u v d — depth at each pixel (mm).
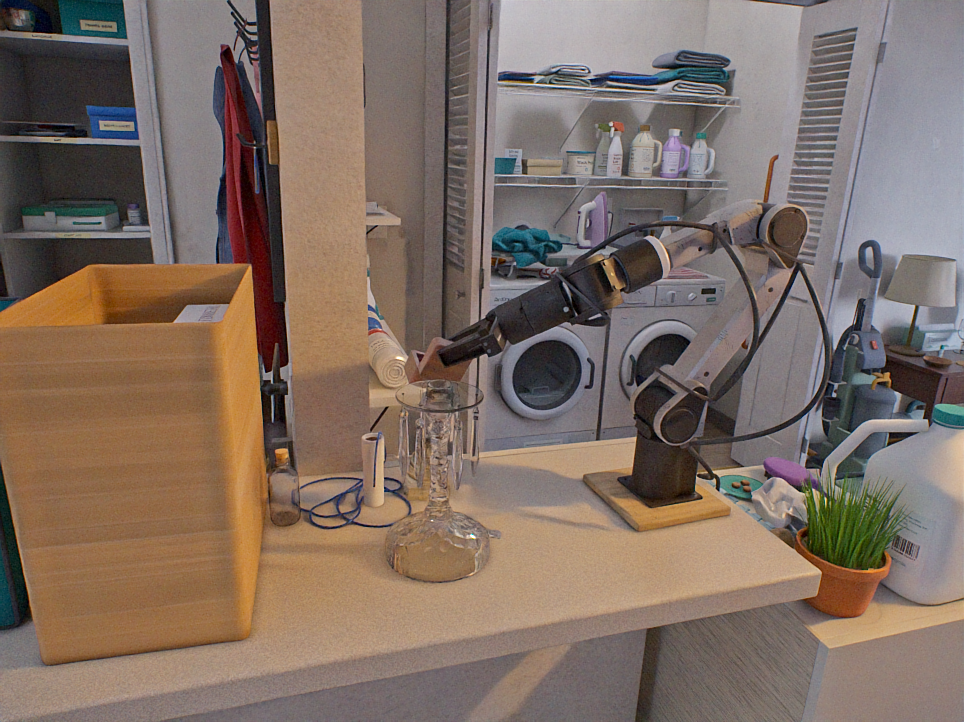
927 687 915
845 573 850
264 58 1065
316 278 927
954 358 2987
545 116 3466
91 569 610
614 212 3740
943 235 3112
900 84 2798
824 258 2623
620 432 3309
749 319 892
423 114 2287
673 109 3656
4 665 627
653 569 806
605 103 3537
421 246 2422
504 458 1087
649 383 955
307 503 930
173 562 626
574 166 3247
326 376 973
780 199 2820
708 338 908
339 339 962
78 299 764
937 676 914
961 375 2797
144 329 558
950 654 908
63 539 595
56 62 2601
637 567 809
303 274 920
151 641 645
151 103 2038
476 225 2142
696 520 916
